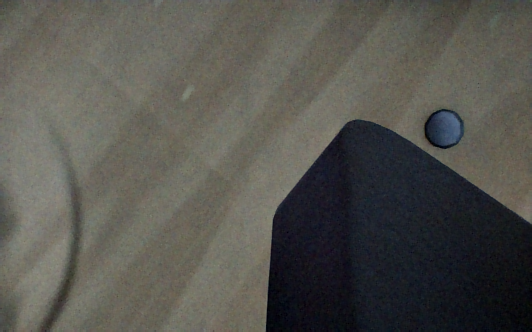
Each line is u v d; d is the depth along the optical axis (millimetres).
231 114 288
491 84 268
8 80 308
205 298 288
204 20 291
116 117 297
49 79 304
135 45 297
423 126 273
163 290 291
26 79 306
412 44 274
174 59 293
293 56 283
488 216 53
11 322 304
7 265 305
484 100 269
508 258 50
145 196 294
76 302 298
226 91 288
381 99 276
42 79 304
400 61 275
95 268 297
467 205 52
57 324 300
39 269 302
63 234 301
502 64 268
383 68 276
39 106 304
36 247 303
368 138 51
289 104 283
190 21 292
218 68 289
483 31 269
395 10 276
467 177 269
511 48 267
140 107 295
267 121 285
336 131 279
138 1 297
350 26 279
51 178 302
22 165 305
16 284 304
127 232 295
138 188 295
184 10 293
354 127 51
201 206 289
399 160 51
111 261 296
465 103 270
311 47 282
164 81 294
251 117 286
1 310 305
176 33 293
